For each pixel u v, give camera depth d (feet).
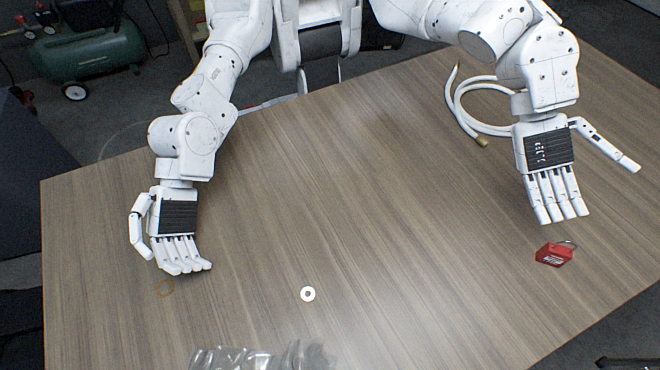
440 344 1.809
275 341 1.814
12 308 3.574
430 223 2.216
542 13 1.626
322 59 3.028
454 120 2.741
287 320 1.874
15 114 4.040
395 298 1.944
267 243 2.132
